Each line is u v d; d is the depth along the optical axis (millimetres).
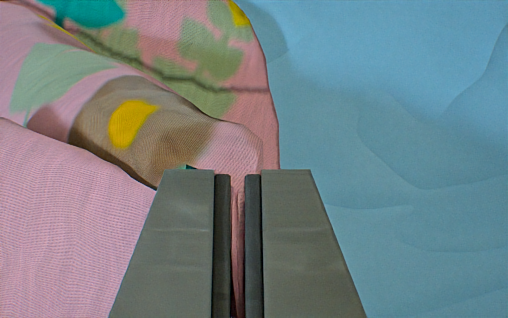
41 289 197
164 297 159
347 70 406
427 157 403
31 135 208
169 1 385
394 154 402
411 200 399
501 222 402
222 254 166
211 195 174
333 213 395
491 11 417
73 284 195
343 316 156
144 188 194
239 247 173
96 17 377
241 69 392
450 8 415
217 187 177
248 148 185
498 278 398
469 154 405
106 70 238
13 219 199
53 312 196
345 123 402
